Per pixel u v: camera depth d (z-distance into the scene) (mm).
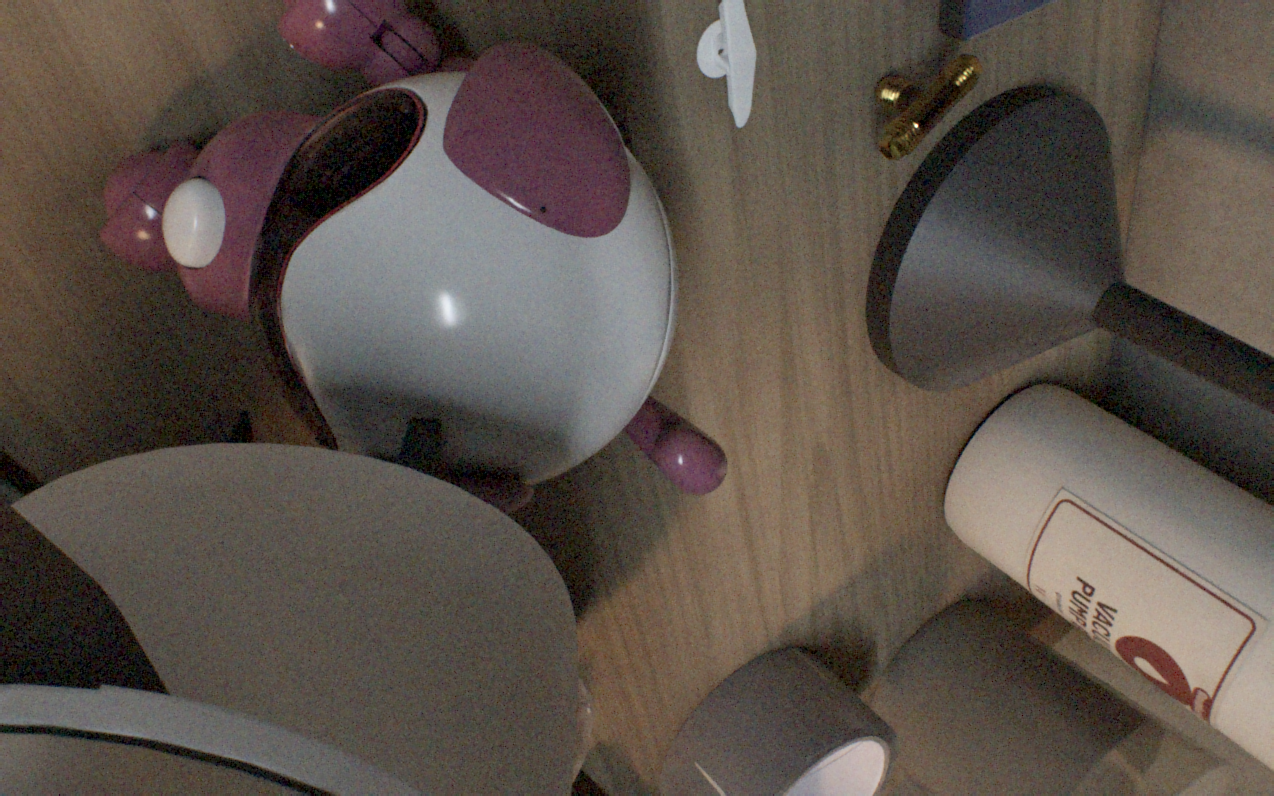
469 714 104
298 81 236
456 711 103
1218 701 416
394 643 105
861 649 535
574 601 380
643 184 179
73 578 90
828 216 363
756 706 457
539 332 160
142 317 240
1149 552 433
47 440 241
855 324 402
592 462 351
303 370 166
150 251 210
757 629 465
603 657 407
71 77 210
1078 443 469
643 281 172
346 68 221
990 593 597
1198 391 513
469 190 158
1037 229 376
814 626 495
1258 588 409
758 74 314
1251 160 429
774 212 346
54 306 228
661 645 427
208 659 97
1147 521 438
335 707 96
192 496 116
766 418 397
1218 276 470
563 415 169
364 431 167
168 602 102
